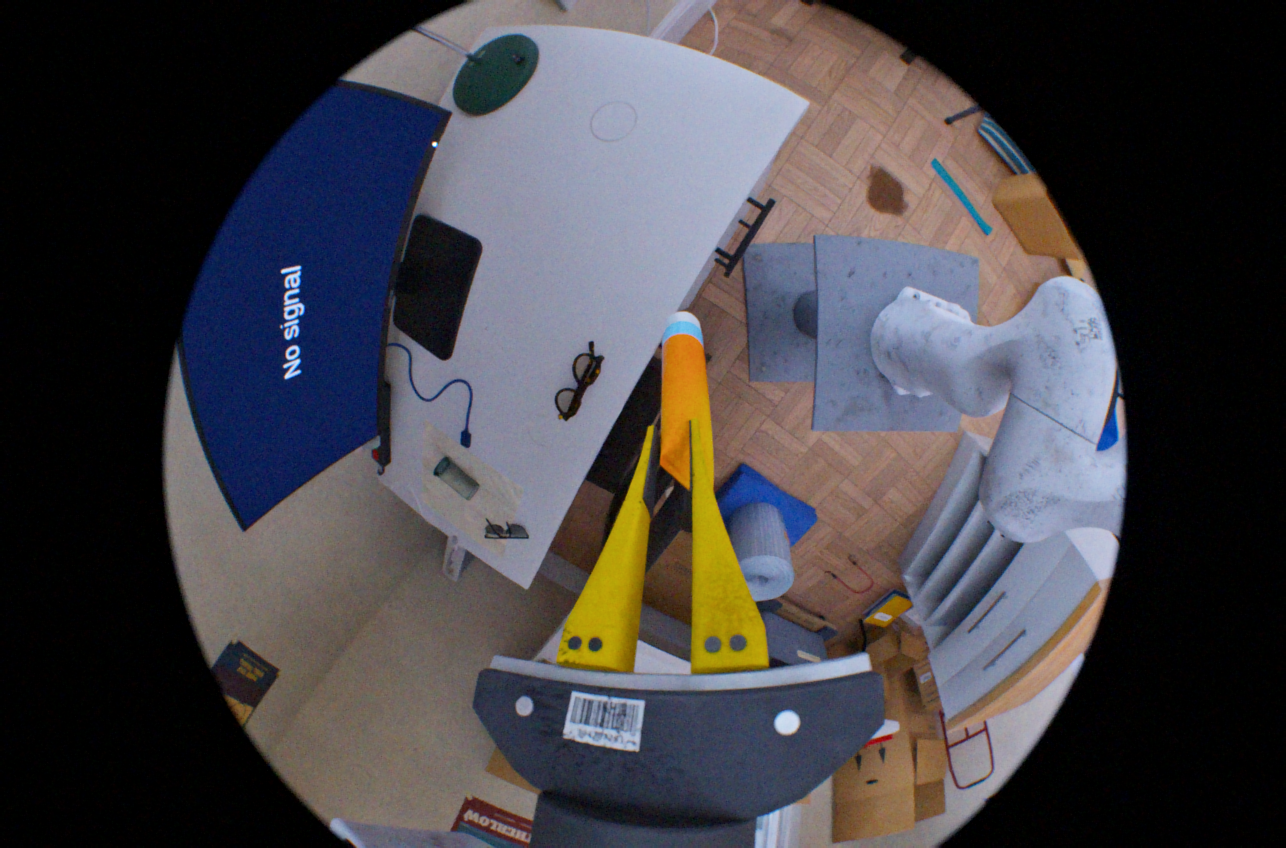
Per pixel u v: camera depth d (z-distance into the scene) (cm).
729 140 25.4
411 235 36.9
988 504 18.9
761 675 6.7
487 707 6.9
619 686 7.5
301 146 7.8
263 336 16.7
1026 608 43.8
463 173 32.0
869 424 49.8
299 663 54.3
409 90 20.3
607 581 9.8
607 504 154.1
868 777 109.4
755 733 5.1
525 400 49.1
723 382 113.0
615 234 34.3
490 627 133.3
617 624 8.6
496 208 34.6
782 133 23.4
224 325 10.9
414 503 73.2
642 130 26.6
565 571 178.8
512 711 6.7
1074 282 6.6
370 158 16.1
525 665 8.5
